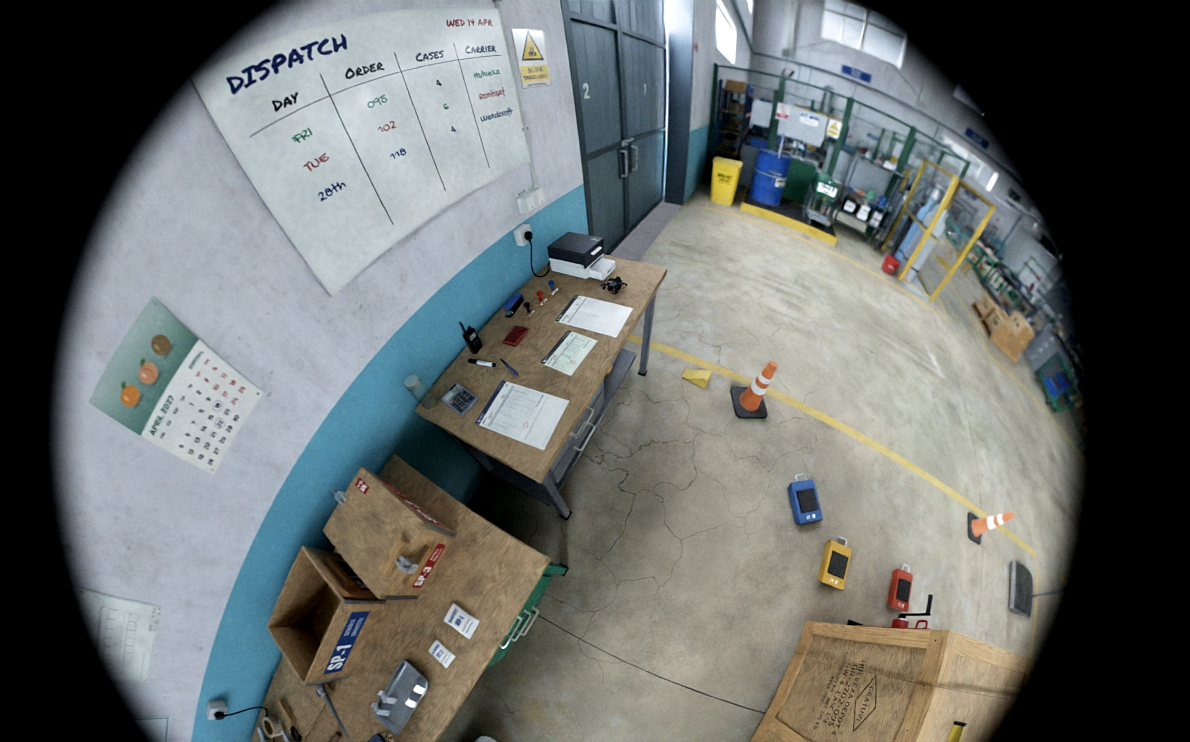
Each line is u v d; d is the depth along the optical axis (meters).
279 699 0.604
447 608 0.830
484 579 0.869
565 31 0.640
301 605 0.753
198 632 0.389
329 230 0.553
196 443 0.409
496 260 1.233
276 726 0.528
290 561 0.781
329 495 0.908
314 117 0.319
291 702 0.607
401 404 1.112
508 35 0.515
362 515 0.792
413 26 0.293
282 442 0.679
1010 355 1.585
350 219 0.589
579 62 1.148
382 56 0.317
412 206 0.739
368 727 0.610
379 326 0.876
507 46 0.544
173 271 0.234
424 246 0.879
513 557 0.894
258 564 0.648
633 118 2.065
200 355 0.371
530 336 1.263
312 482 0.824
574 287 1.398
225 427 0.487
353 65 0.285
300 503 0.792
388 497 0.812
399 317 0.935
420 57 0.394
